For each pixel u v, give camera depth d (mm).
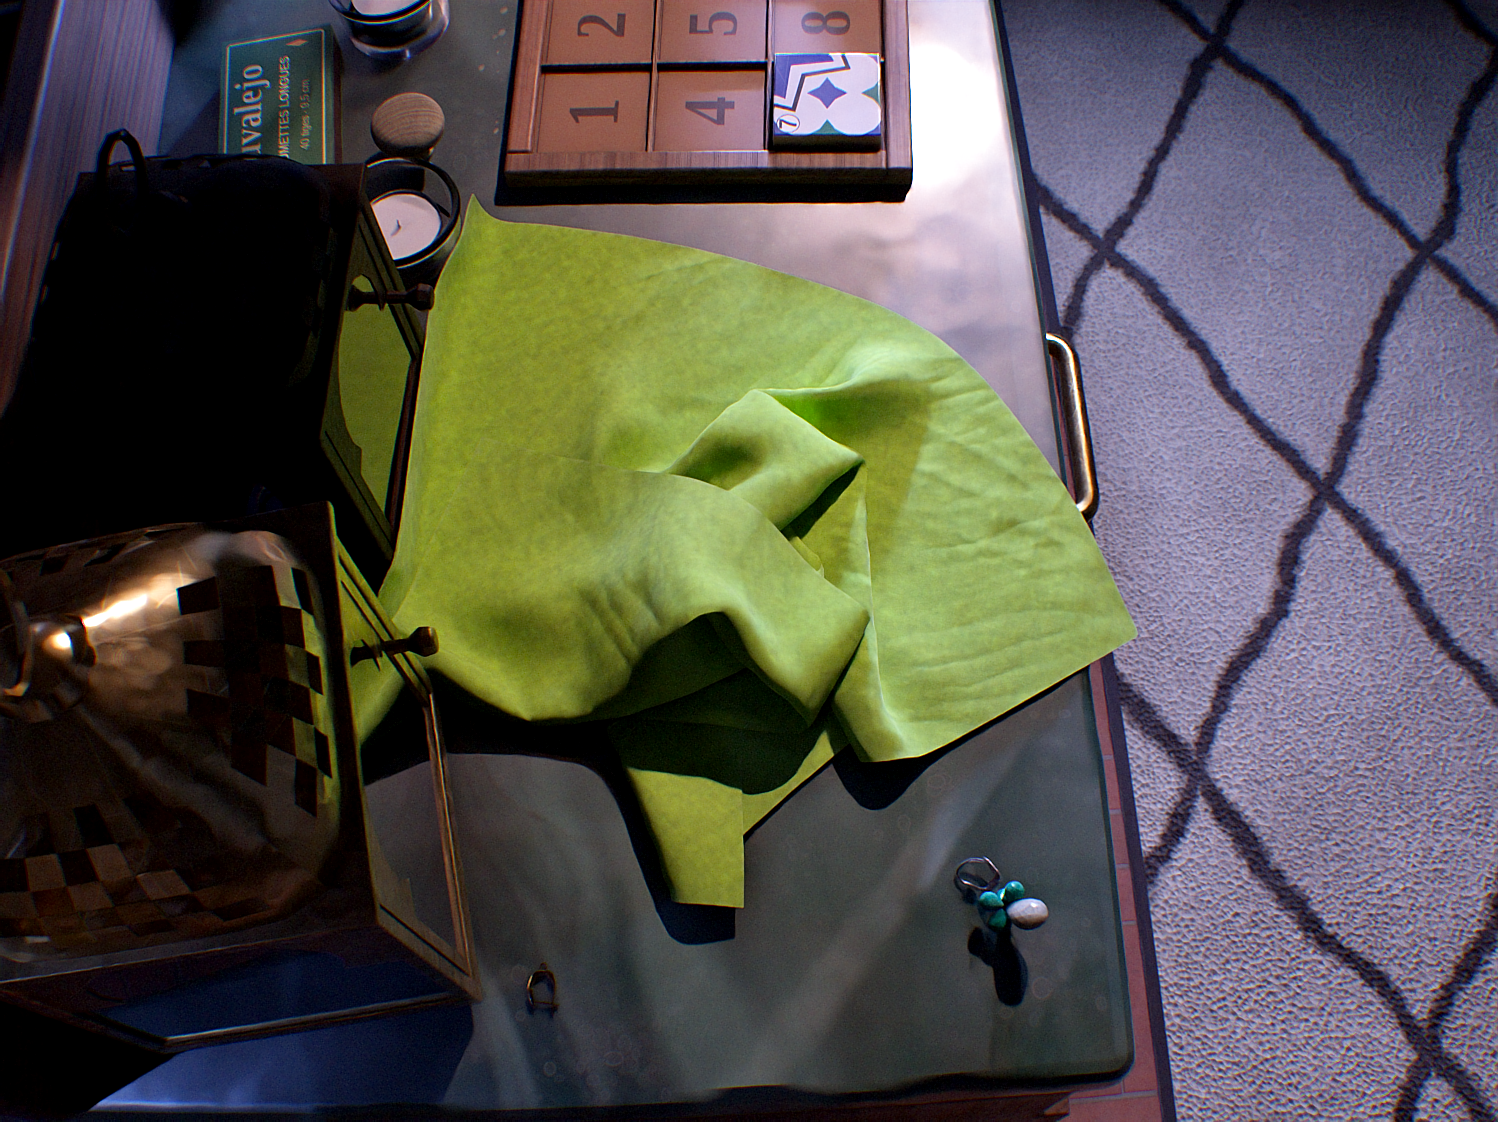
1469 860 1445
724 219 779
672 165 776
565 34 816
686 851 651
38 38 673
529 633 690
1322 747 1491
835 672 668
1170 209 1714
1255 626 1537
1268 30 1806
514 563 706
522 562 706
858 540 701
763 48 809
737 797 669
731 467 704
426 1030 640
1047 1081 630
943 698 683
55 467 668
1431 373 1635
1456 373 1634
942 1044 634
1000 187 783
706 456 703
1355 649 1525
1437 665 1517
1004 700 684
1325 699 1508
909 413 731
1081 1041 633
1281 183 1725
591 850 667
